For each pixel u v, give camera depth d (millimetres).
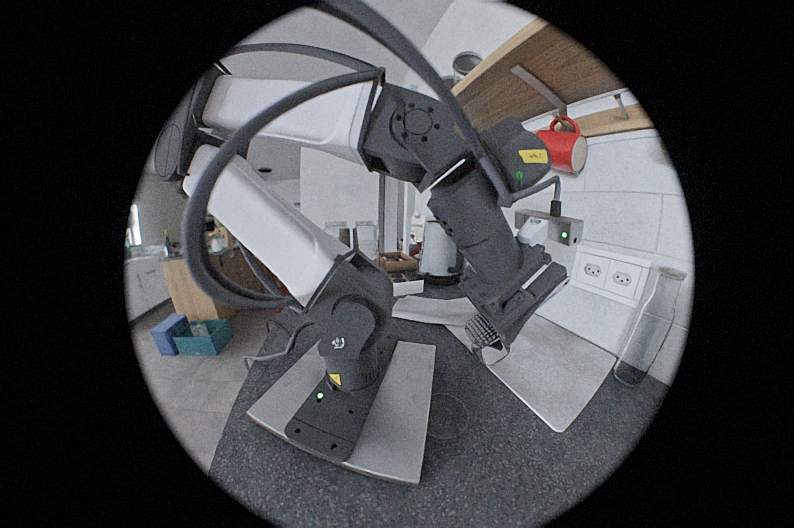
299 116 106
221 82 76
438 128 104
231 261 1845
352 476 108
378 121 106
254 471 87
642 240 180
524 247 181
